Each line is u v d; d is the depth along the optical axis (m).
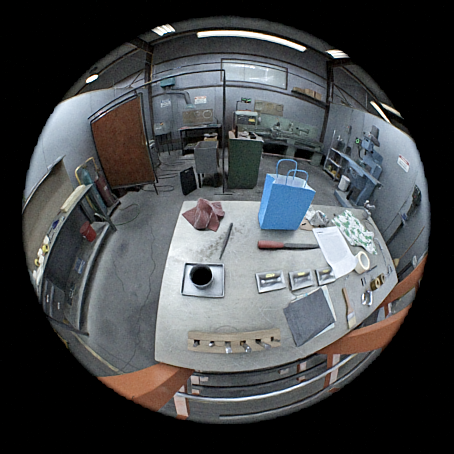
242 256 0.496
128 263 1.326
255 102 2.931
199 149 1.850
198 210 0.590
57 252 0.649
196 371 0.405
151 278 1.241
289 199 0.474
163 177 2.731
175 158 3.534
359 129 1.551
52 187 0.524
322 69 1.216
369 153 1.243
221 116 3.351
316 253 0.491
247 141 1.743
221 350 0.228
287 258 0.484
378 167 1.223
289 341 0.263
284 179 0.499
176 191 2.330
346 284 0.365
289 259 0.481
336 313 0.291
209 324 0.323
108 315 0.798
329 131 2.879
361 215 0.675
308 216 0.624
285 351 0.238
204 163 2.030
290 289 0.397
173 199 2.169
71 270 0.854
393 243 1.025
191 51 1.349
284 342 0.264
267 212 0.528
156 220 1.836
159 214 1.922
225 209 0.670
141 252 1.455
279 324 0.313
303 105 2.728
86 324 0.541
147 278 1.234
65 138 0.496
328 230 0.578
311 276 0.410
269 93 2.641
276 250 0.511
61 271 0.651
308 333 0.261
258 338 0.250
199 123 3.501
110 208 1.891
